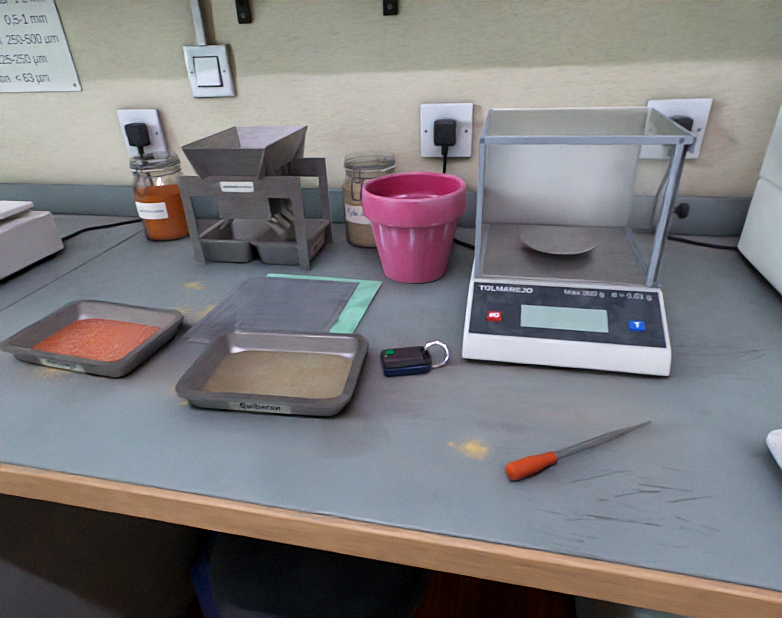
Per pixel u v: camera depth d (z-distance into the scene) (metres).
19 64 0.974
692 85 0.754
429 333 0.610
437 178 0.751
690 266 0.736
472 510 0.388
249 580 0.718
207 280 0.770
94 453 0.459
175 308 0.696
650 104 0.768
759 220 0.688
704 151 0.790
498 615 1.223
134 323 0.649
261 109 0.913
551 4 0.745
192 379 0.514
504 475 0.416
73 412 0.511
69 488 0.438
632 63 0.757
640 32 0.737
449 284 0.720
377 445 0.452
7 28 0.945
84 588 0.933
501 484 0.408
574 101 0.797
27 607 0.820
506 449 0.441
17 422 0.502
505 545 0.361
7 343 0.585
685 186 0.820
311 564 0.735
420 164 0.897
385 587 0.700
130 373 0.566
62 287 0.772
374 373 0.546
